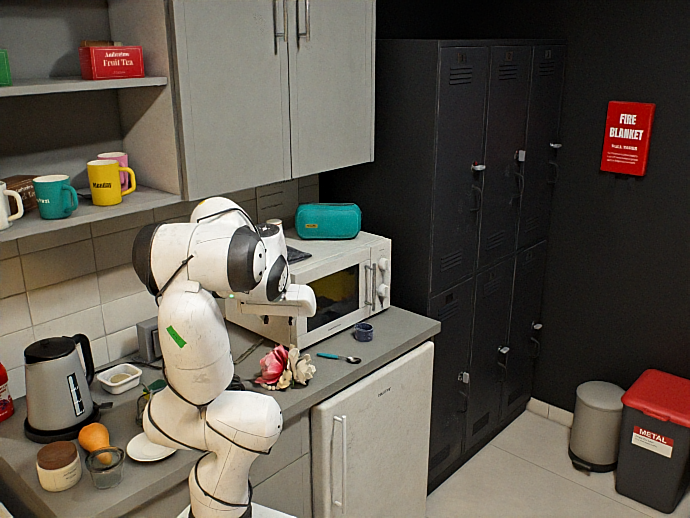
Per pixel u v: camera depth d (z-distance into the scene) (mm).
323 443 1828
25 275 1689
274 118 1831
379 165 2288
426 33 2759
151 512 1447
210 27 1607
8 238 1372
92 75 1484
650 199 2626
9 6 1513
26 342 1730
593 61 2644
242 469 1167
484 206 2450
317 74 1919
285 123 1866
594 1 2581
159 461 1478
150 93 1654
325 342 2051
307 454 1833
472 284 2520
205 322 990
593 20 2603
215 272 1003
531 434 3086
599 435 2753
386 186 2290
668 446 2462
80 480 1412
